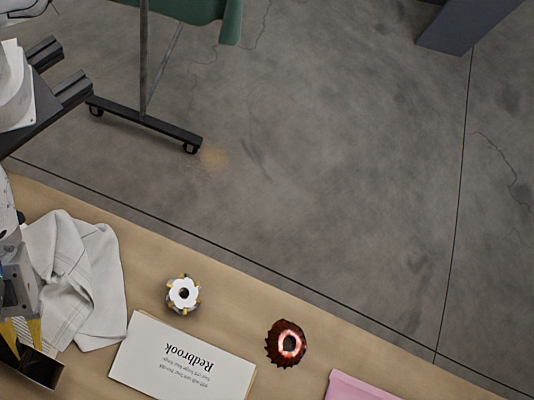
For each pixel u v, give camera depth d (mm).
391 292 1614
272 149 1776
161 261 768
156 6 1393
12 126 782
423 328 1569
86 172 1787
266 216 1712
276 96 1834
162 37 1927
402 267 1634
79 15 1981
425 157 1743
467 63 1860
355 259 1654
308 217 1703
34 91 804
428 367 695
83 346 732
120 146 1806
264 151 1775
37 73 813
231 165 1766
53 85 1891
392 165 1740
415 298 1601
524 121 1767
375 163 1745
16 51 741
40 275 739
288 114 1811
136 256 772
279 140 1784
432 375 691
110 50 1921
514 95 1803
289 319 734
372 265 1644
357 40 1904
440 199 1693
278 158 1765
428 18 1936
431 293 1600
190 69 1879
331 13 1947
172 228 1718
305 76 1855
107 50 1921
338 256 1661
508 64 1848
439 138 1763
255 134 1794
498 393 1480
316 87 1840
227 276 756
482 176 1709
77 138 1823
